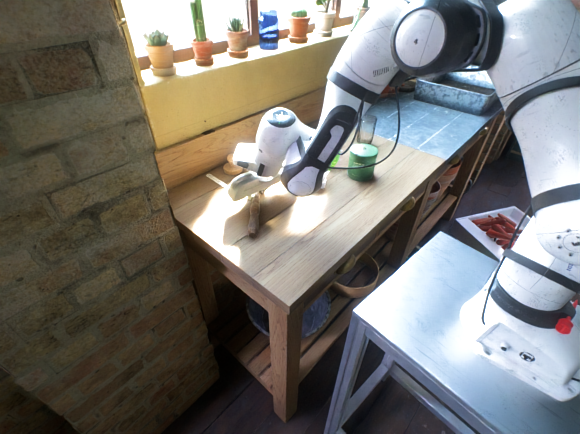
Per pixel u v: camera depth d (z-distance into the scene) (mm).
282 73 1191
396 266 1659
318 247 837
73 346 778
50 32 491
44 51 500
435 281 767
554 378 577
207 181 1063
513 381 593
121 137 641
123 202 705
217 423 1304
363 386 1287
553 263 505
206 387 1379
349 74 579
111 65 571
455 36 411
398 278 773
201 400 1368
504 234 1962
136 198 724
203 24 944
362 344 755
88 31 525
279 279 754
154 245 828
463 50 423
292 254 816
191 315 1081
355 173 1064
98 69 564
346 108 604
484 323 616
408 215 1456
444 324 680
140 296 866
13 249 587
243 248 830
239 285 950
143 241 793
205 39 969
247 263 791
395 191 1036
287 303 704
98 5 520
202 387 1352
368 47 537
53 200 603
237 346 1332
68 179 603
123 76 593
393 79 590
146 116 891
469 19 406
